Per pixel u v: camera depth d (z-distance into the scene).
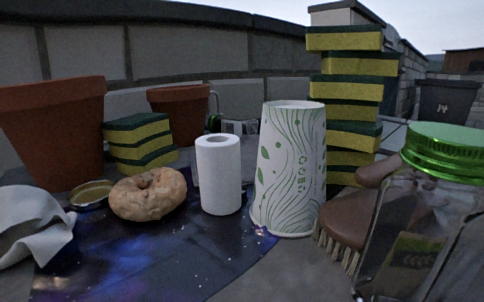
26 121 0.214
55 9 0.339
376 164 0.156
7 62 0.326
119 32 0.451
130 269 0.155
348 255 0.145
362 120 0.252
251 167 0.324
